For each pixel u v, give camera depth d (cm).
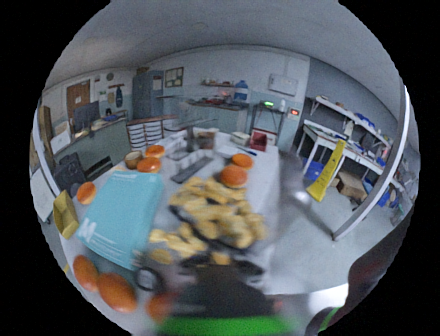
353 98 124.0
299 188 158.6
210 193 27.5
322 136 130.1
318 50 94.9
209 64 214.1
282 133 234.0
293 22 56.5
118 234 15.9
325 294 11.2
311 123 197.5
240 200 34.3
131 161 42.2
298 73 161.6
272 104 185.9
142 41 110.3
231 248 21.3
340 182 153.6
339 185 154.7
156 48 164.7
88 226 12.9
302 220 109.6
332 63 107.8
